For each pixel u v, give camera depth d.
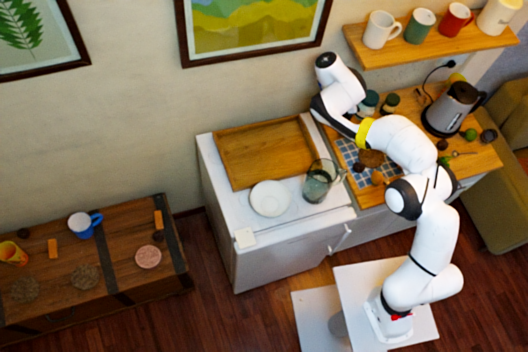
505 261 2.622
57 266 1.677
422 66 1.813
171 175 1.878
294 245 1.660
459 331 2.380
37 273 1.649
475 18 1.527
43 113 1.225
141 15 1.051
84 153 1.490
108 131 1.431
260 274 1.940
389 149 1.123
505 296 2.525
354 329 1.521
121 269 1.725
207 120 1.593
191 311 2.147
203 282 2.216
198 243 2.294
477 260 2.587
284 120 1.693
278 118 1.677
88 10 0.973
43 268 1.662
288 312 2.239
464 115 1.707
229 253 1.738
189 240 2.291
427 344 2.315
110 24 1.037
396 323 1.469
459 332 2.378
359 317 1.542
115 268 1.722
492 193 2.273
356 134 1.171
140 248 1.735
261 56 1.375
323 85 1.311
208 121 1.601
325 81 1.280
